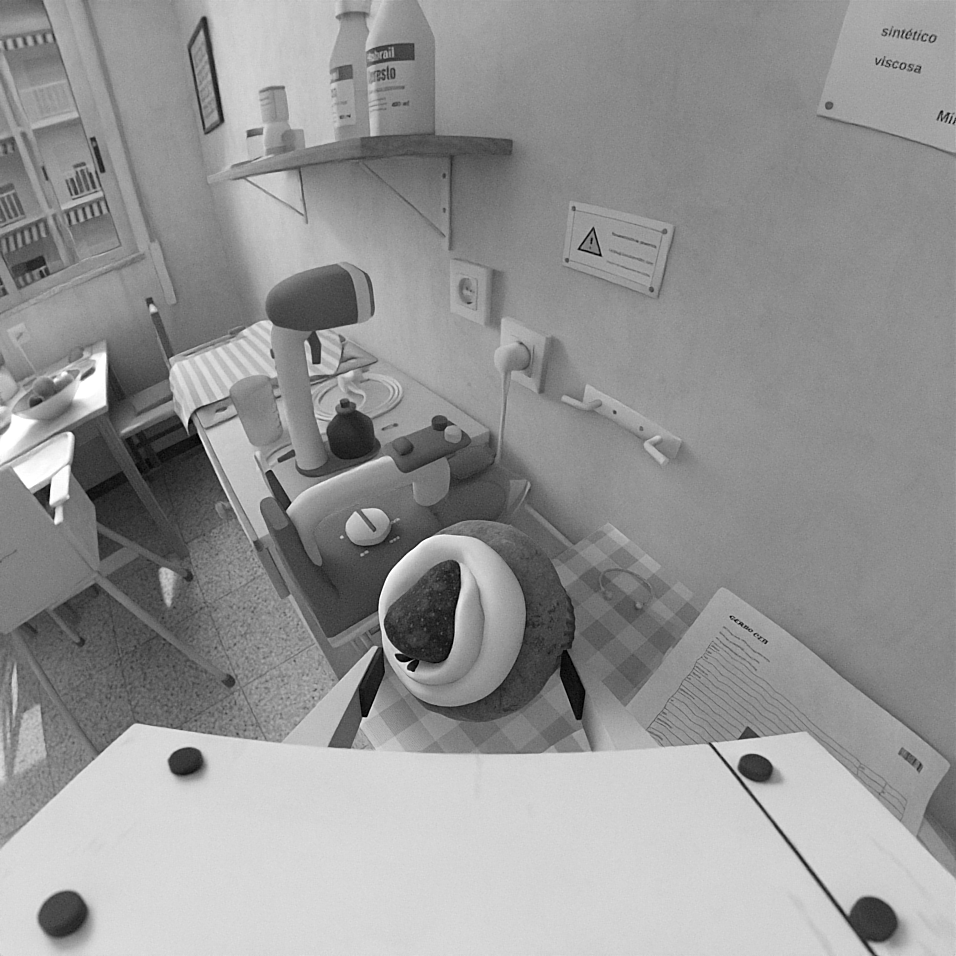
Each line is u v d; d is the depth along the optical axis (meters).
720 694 0.385
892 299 0.203
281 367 0.478
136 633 1.363
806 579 0.383
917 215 0.158
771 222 0.239
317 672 1.326
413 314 0.694
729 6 0.146
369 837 0.051
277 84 0.568
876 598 0.324
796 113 0.172
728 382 0.353
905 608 0.301
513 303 0.509
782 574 0.405
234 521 1.718
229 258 1.487
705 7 0.155
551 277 0.441
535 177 0.369
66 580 0.805
